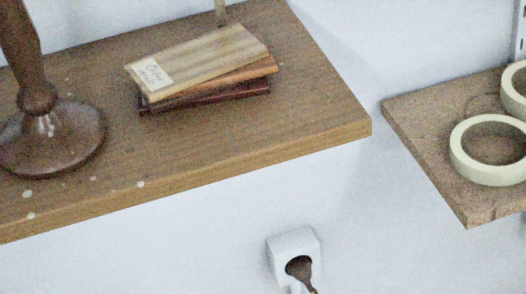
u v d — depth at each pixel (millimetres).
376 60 1035
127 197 718
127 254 1096
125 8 882
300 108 773
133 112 791
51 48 881
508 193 920
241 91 787
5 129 759
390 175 1167
